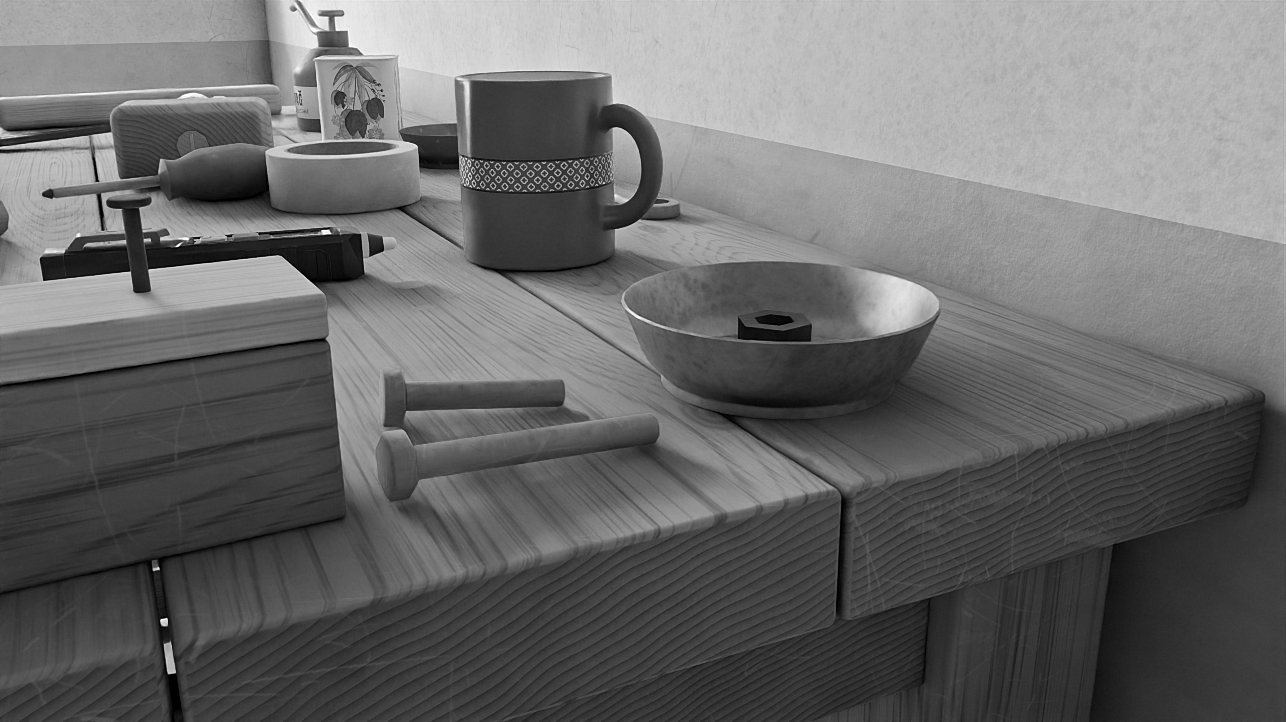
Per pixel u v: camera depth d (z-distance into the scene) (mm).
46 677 233
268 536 291
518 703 286
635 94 818
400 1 1364
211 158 754
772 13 643
